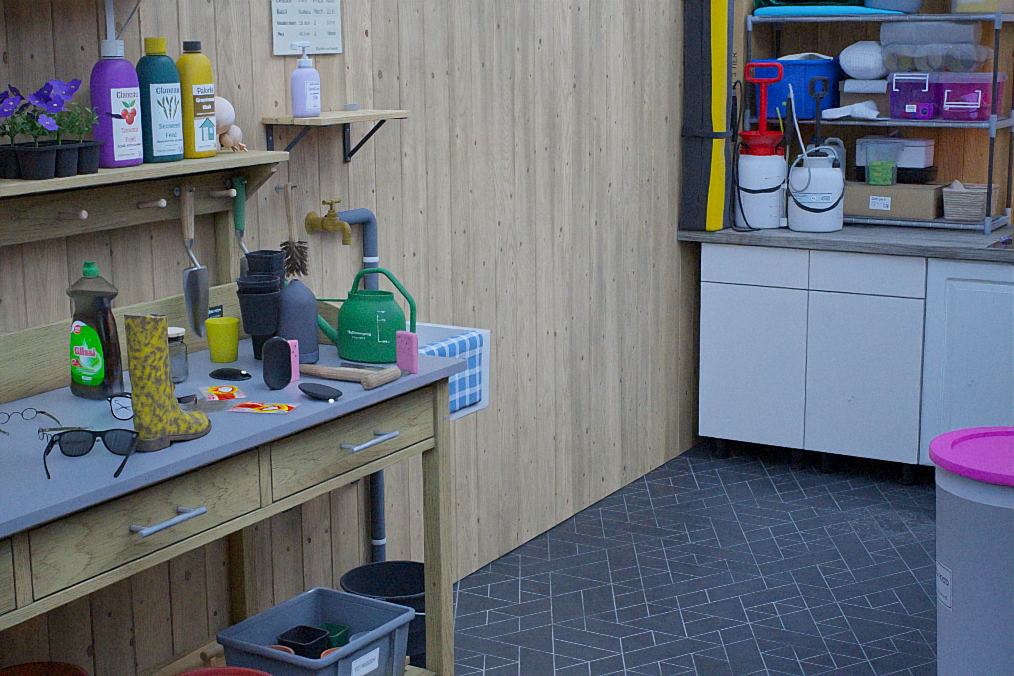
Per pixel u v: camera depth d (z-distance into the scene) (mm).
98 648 3456
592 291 5352
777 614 4474
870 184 5906
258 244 3807
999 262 5329
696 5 5699
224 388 3166
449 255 4550
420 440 3383
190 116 3389
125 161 3215
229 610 3834
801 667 4106
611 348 5519
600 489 5545
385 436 3187
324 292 4048
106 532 2586
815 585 4700
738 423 5927
